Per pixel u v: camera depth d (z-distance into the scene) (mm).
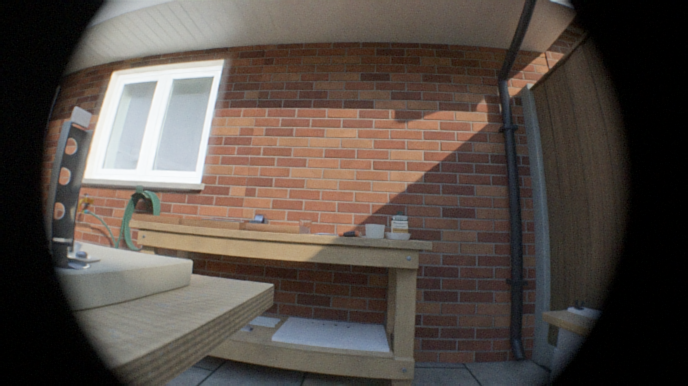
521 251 1450
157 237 1280
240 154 1823
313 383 1190
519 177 1618
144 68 2104
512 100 1728
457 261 1551
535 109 1603
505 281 1499
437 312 1502
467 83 1783
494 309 1470
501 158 1653
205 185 1801
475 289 1508
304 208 1702
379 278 1573
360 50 1910
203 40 1946
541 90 1524
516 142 1665
